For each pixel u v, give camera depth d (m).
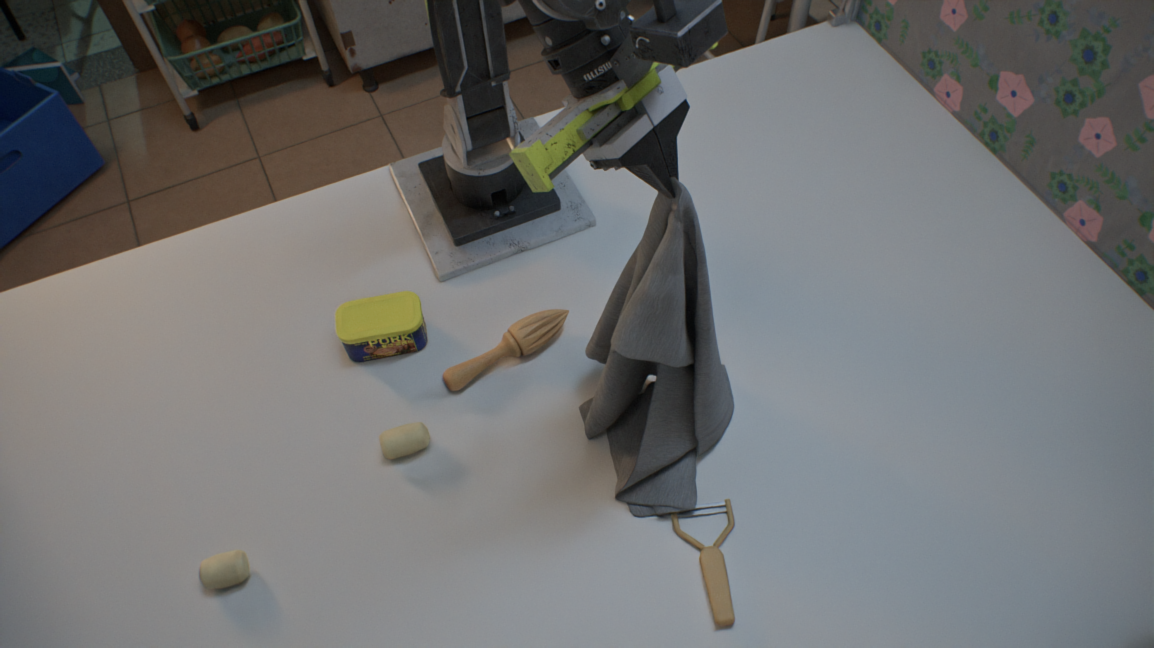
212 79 2.209
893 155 1.127
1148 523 0.836
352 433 0.919
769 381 0.939
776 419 0.913
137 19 1.976
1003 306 0.986
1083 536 0.830
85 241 2.059
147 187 2.155
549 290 1.019
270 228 1.089
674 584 0.817
